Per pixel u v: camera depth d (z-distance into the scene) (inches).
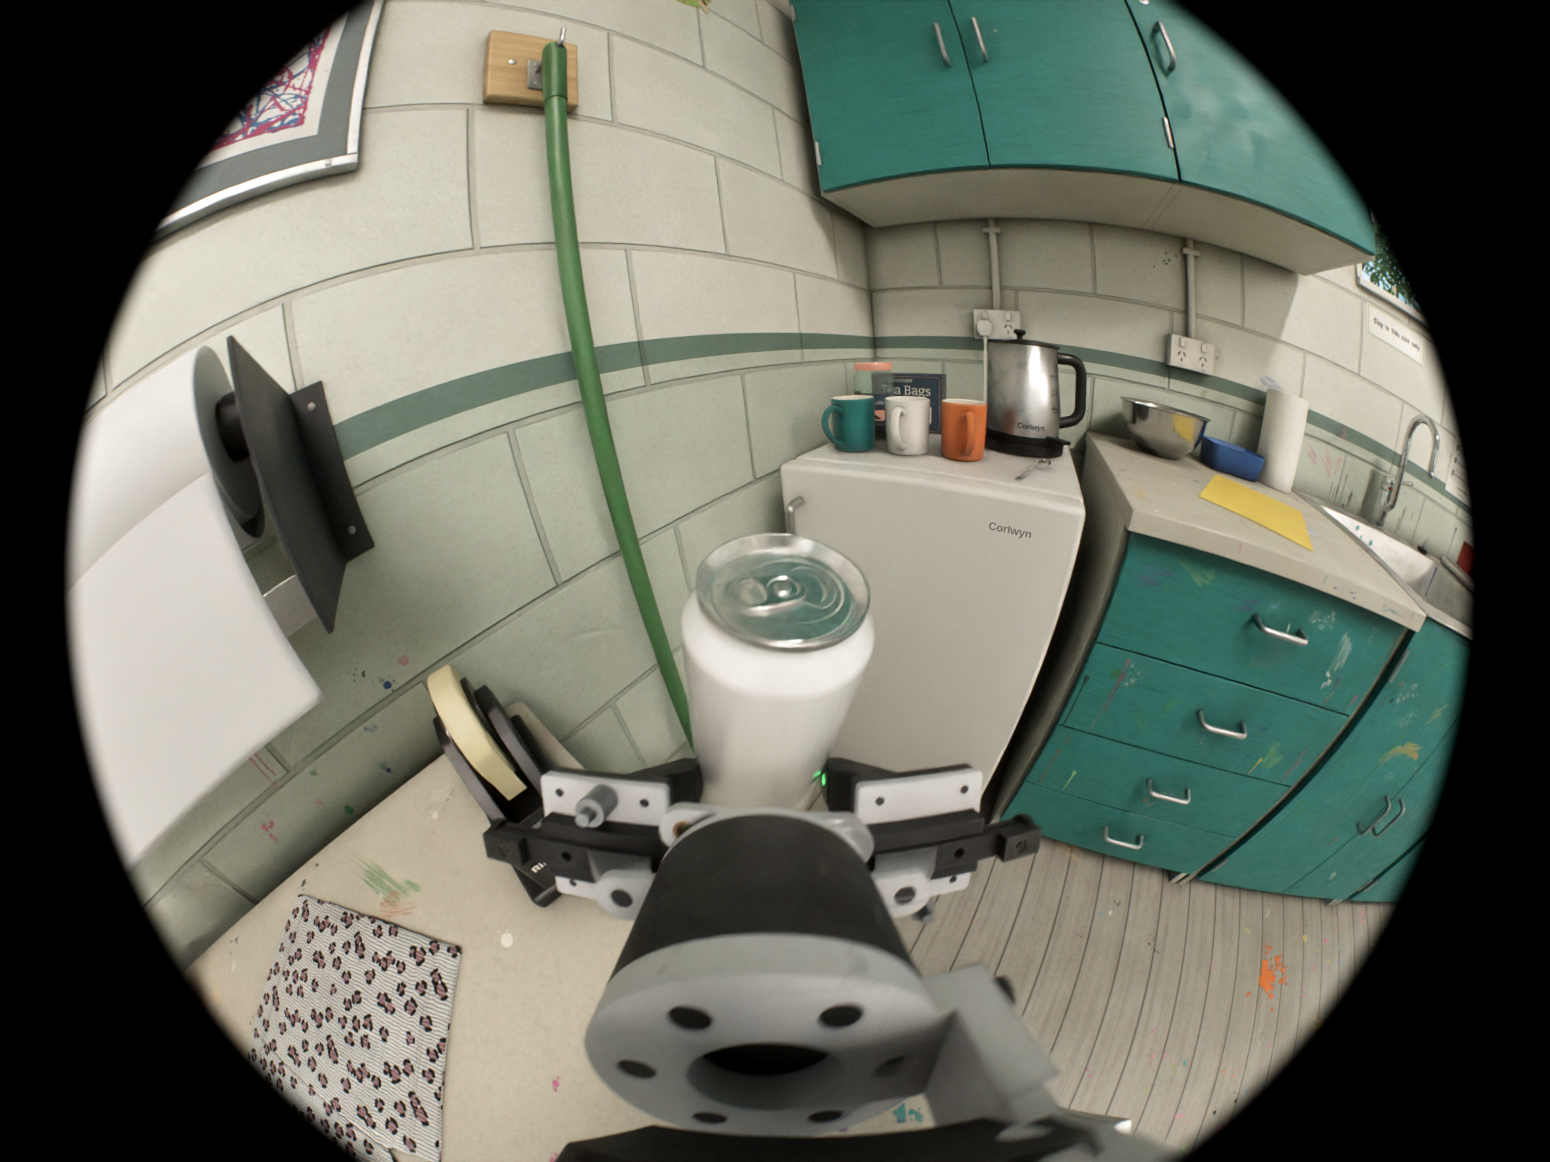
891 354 38.76
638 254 15.80
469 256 9.75
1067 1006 14.96
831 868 2.48
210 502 2.67
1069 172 12.76
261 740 3.92
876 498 23.01
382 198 5.74
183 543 2.17
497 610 15.34
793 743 4.98
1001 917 24.11
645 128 12.39
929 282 32.15
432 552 12.42
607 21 6.54
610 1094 3.78
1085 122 9.26
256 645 3.97
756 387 25.94
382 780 11.04
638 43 8.62
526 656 16.94
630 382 18.16
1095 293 23.12
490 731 9.68
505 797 10.57
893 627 26.73
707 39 10.90
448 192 7.66
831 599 5.00
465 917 7.27
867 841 3.40
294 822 7.07
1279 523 11.06
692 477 23.39
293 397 6.27
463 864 8.83
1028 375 21.91
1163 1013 9.79
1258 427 17.45
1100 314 23.87
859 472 23.04
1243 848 13.23
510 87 6.16
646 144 12.98
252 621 3.87
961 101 12.78
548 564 17.10
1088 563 23.59
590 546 18.83
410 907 6.97
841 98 16.41
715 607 4.72
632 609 21.95
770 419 28.04
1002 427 24.87
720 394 23.44
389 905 6.77
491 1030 4.52
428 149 5.90
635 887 3.12
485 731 9.24
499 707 11.38
